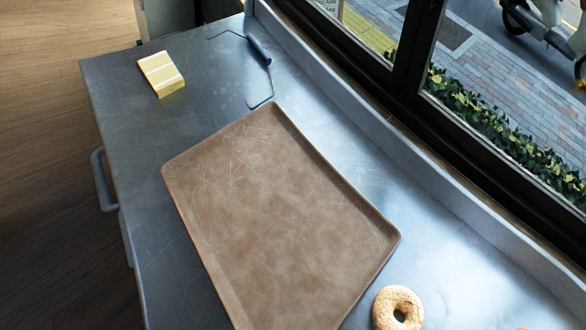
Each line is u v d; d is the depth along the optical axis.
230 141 0.540
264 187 0.496
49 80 1.384
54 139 1.182
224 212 0.427
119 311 0.856
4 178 1.069
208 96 0.606
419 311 0.387
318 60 0.747
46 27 1.643
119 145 0.447
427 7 0.690
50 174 1.088
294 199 0.501
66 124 1.234
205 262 0.351
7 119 1.221
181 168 0.451
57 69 1.439
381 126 0.652
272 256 0.405
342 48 0.950
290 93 0.713
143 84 0.556
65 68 1.452
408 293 0.404
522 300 0.451
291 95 0.709
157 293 0.329
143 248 0.356
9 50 1.479
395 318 0.390
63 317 0.846
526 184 0.656
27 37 1.562
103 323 0.839
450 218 0.570
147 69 0.566
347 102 0.706
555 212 0.618
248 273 0.371
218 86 0.641
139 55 0.613
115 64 0.572
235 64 0.720
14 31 1.578
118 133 0.461
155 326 0.311
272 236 0.431
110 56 0.585
